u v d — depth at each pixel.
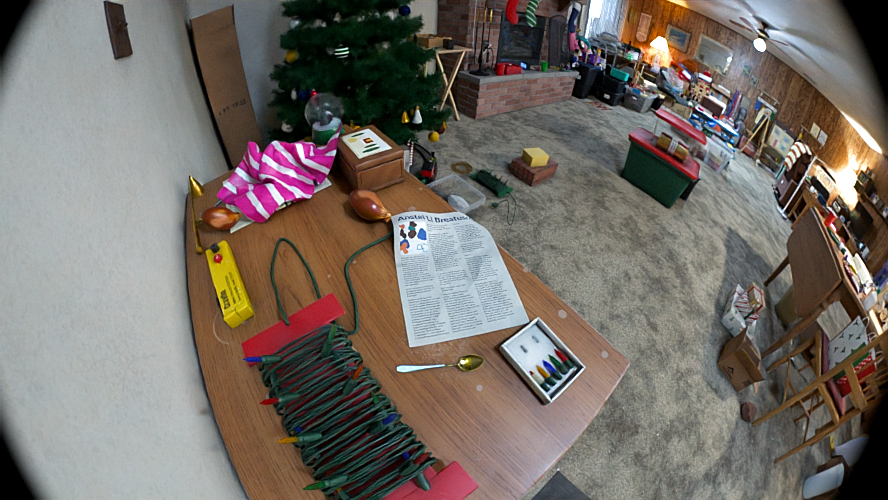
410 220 0.419
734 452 0.576
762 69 2.421
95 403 0.074
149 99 0.351
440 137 2.154
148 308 0.208
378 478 0.193
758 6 1.003
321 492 0.194
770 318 1.024
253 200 0.411
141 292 0.205
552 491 0.667
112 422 0.081
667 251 1.420
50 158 0.074
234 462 0.196
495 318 0.337
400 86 1.303
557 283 1.254
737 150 3.461
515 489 0.205
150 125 0.349
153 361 0.175
